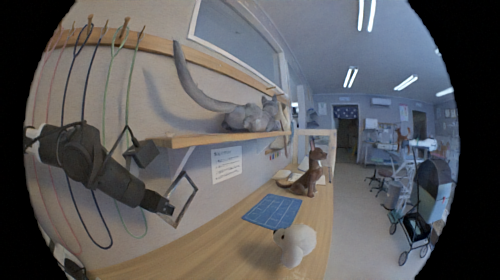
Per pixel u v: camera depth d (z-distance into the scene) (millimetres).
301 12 854
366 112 3080
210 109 368
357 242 755
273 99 724
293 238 263
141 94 294
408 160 899
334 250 790
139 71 273
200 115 480
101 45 144
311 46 1492
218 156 565
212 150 536
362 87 2573
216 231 454
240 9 664
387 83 1735
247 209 621
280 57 1331
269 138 779
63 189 93
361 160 3298
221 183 589
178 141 210
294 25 1106
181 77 275
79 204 132
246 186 762
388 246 447
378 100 2584
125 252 212
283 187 837
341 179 2459
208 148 521
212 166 538
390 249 394
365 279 303
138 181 178
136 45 209
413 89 1170
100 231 167
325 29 1025
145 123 315
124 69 233
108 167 123
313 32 1156
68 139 62
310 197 668
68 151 60
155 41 274
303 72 2500
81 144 79
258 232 447
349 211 1314
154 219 327
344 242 837
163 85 347
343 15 664
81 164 76
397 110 2240
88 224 139
